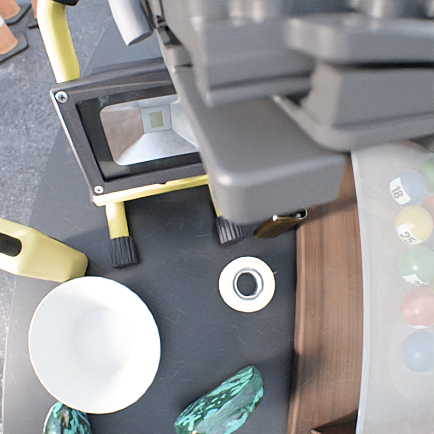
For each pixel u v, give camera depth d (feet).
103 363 0.748
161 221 0.937
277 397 0.788
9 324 0.751
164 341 0.811
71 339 0.755
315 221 0.944
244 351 0.829
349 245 0.930
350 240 0.937
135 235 0.910
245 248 0.942
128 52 1.079
